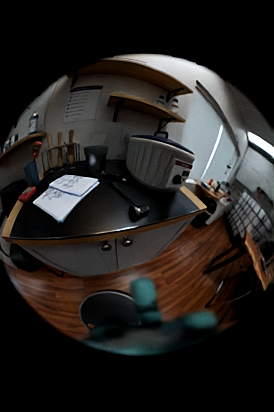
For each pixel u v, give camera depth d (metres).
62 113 0.182
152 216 0.231
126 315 0.298
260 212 0.690
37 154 0.138
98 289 0.552
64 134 0.298
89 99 0.202
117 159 0.599
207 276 0.789
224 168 1.495
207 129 0.682
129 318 0.278
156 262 0.937
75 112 0.229
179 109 0.415
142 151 0.269
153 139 0.225
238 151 1.216
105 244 0.200
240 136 0.781
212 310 0.313
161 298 0.587
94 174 0.346
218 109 0.394
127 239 0.236
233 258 0.500
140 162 0.295
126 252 0.345
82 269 0.373
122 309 0.336
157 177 0.283
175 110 0.345
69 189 0.212
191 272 0.856
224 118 0.513
